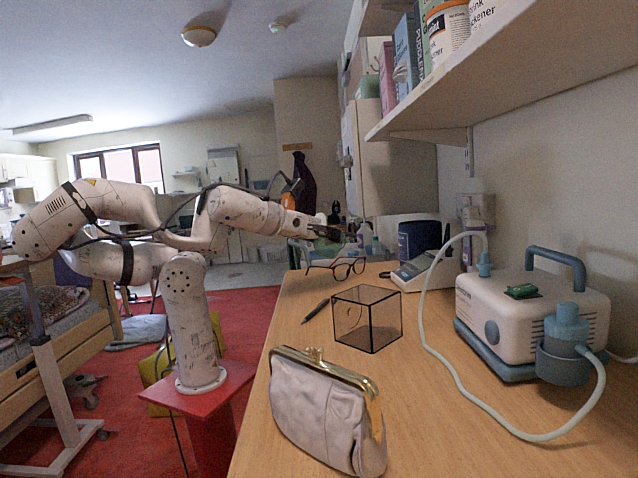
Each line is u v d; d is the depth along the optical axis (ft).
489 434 0.993
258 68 10.799
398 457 0.948
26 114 11.587
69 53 7.612
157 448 4.718
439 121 2.285
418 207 3.500
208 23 7.424
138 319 9.622
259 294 12.320
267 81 12.235
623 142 1.263
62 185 1.870
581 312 1.173
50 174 16.713
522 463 0.859
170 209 17.529
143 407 5.779
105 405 5.836
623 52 0.985
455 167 3.000
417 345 1.638
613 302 1.392
